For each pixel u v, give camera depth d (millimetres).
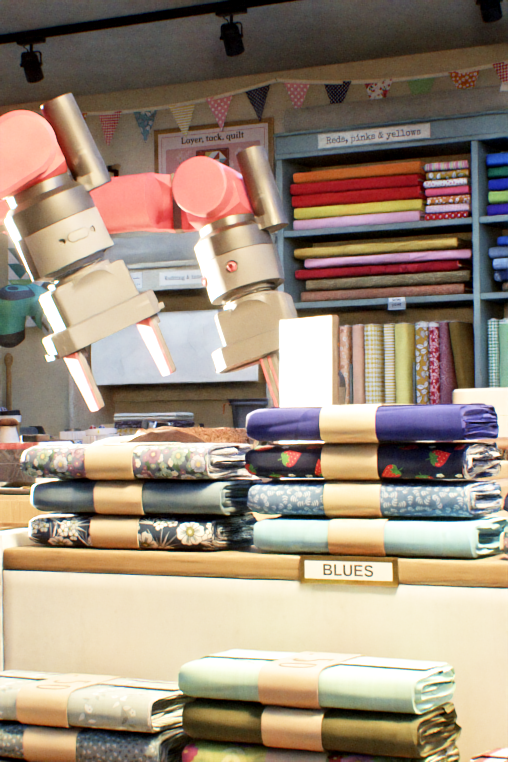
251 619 1217
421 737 1058
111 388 7533
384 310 6927
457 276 6501
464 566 1140
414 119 6542
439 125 6504
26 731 1194
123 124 7572
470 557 1154
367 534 1181
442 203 6550
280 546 1218
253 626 1216
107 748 1165
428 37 6592
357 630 1177
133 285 1591
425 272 6594
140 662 1262
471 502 1159
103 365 7241
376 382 6678
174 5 6021
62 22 6252
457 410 1151
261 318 1811
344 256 6777
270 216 1819
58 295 1557
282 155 6826
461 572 1141
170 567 1250
